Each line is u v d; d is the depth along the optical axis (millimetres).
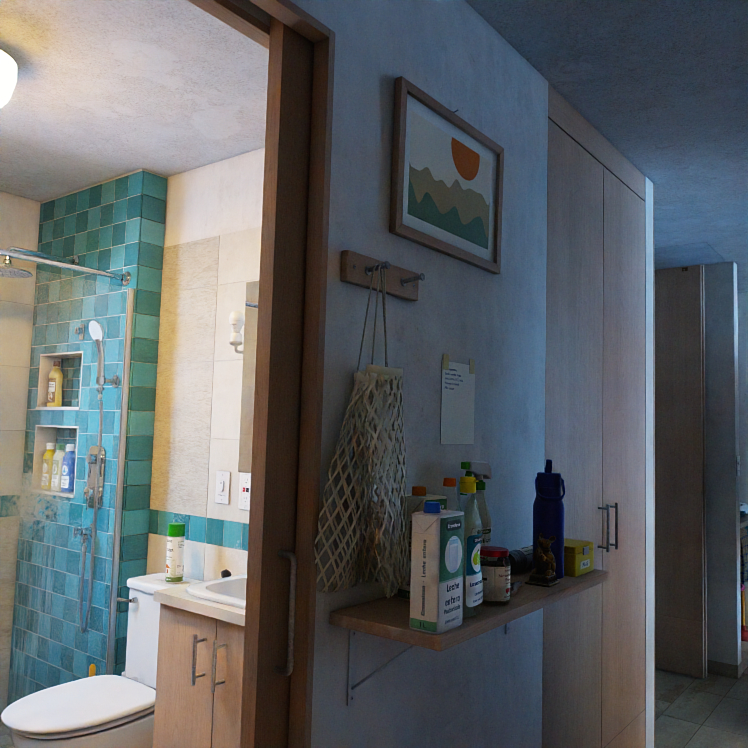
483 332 1787
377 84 1458
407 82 1503
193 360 2856
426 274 1586
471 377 1729
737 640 4068
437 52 1646
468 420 1713
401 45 1531
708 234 3699
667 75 2088
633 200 2768
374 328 1315
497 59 1884
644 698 2723
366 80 1429
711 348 4276
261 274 1286
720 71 2057
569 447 2206
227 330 2746
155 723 2126
